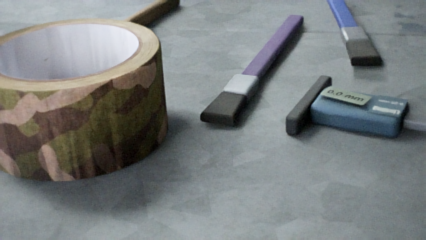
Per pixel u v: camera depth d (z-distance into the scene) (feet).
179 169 1.132
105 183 1.105
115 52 1.304
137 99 1.115
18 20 1.851
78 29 1.303
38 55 1.298
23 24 1.831
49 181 1.119
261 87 1.398
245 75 1.384
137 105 1.119
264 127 1.246
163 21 1.786
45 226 1.009
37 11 1.912
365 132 1.201
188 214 1.018
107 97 1.072
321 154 1.152
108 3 1.945
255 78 1.371
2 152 1.124
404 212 0.996
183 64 1.525
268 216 1.004
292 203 1.030
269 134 1.222
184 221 1.003
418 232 0.953
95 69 1.339
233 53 1.568
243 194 1.058
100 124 1.084
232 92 1.327
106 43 1.305
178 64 1.526
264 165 1.130
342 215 0.997
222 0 1.918
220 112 1.248
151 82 1.141
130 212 1.030
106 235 0.982
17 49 1.259
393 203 1.017
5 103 1.066
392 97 1.235
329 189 1.058
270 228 0.978
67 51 1.321
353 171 1.100
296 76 1.438
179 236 0.972
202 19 1.785
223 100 1.292
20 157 1.106
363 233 0.957
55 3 1.970
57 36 1.302
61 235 0.987
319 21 1.728
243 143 1.198
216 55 1.562
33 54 1.290
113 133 1.103
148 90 1.136
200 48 1.605
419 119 1.186
